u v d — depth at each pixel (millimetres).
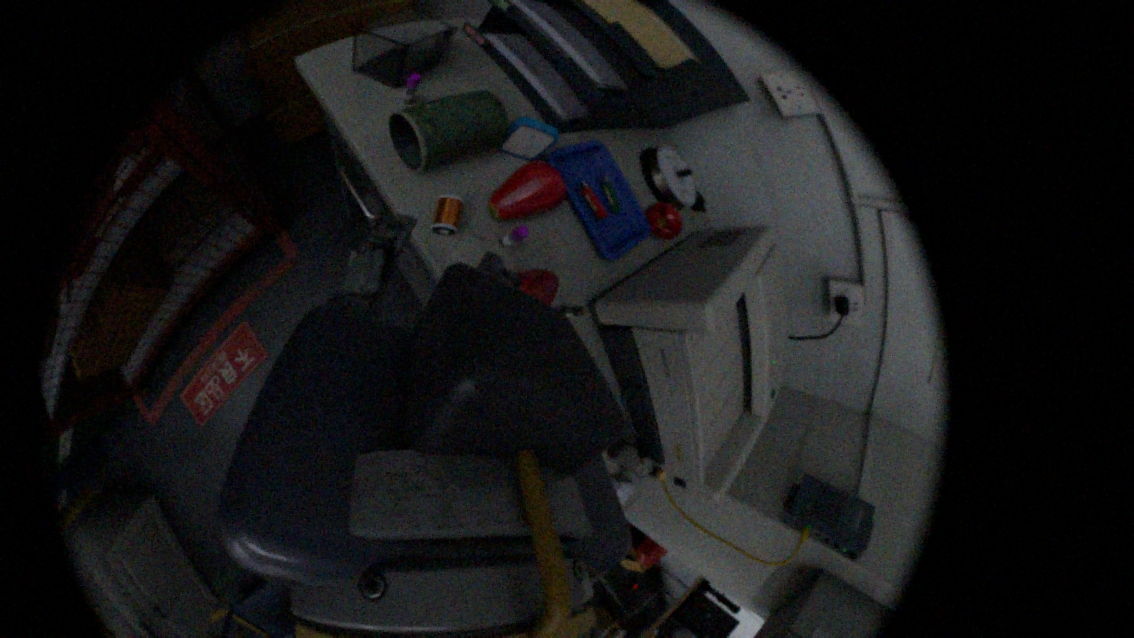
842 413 290
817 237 210
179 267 459
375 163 201
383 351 54
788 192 211
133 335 375
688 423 286
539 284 248
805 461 317
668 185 302
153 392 551
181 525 671
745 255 208
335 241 770
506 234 255
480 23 147
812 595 165
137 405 507
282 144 522
